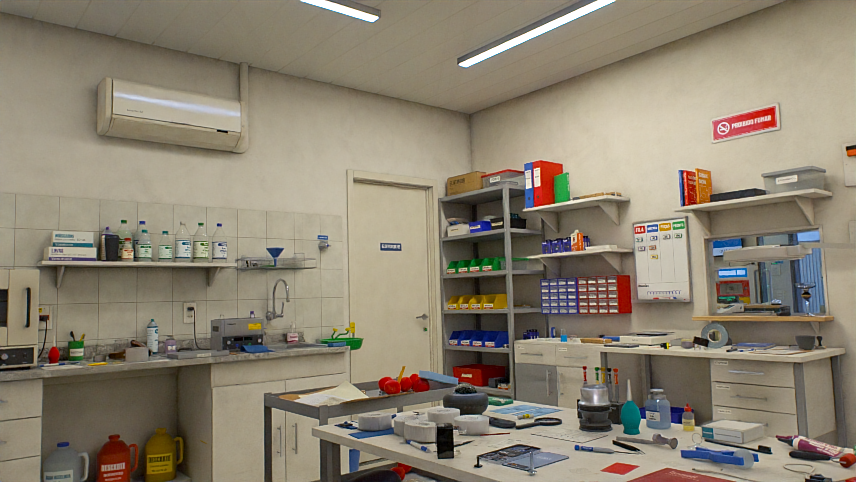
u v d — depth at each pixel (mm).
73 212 3493
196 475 3469
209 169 4003
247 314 4070
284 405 2159
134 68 3769
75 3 3293
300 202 4387
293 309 4275
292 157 4377
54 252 3275
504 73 4510
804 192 3172
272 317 4105
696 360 3833
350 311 4553
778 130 3508
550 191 4549
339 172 4606
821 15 3358
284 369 3609
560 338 4329
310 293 4365
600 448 1489
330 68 4318
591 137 4482
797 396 2919
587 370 3962
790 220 3445
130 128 3585
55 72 3504
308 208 4422
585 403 1731
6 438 2751
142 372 3626
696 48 3894
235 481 3361
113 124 3520
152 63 3837
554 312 4559
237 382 3431
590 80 4504
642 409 3802
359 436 1732
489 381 4746
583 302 4374
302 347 4142
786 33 3491
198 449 3457
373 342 4745
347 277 4574
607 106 4386
